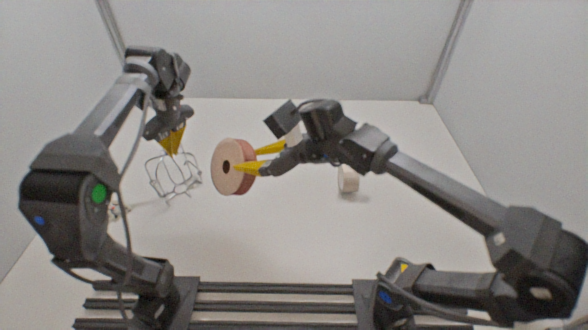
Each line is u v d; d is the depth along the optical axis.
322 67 1.245
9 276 0.743
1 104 0.727
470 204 0.364
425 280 0.505
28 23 0.797
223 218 0.875
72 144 0.385
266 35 1.156
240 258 0.783
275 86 1.310
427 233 0.842
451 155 1.082
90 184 0.362
